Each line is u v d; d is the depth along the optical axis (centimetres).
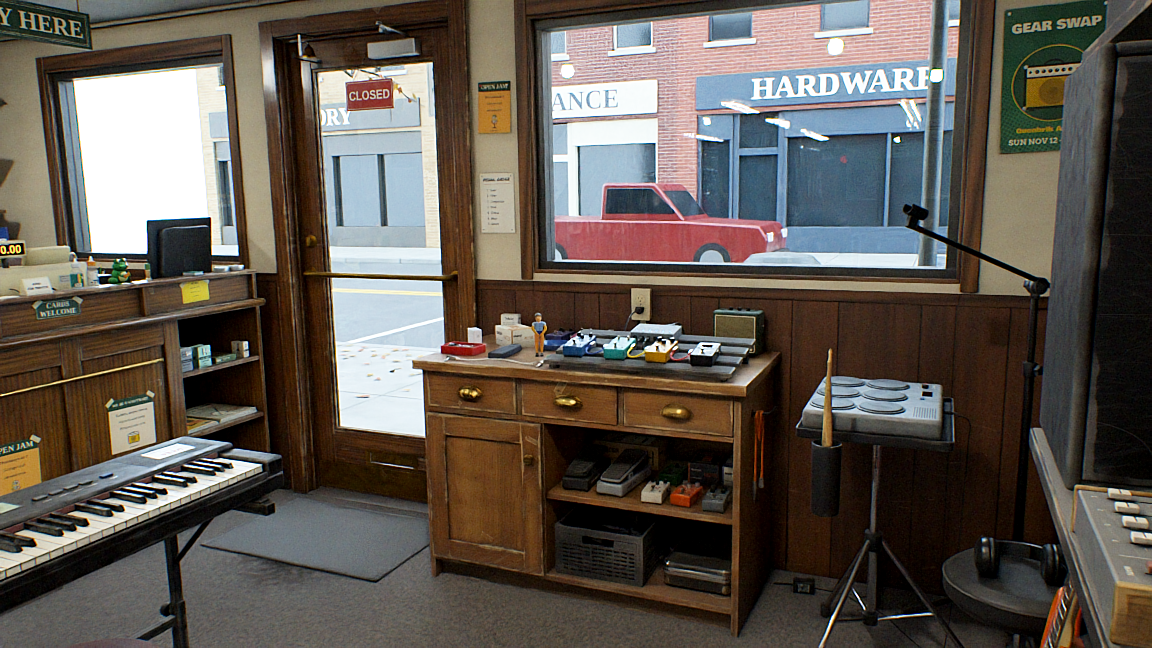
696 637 256.5
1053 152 246.9
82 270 317.9
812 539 294.5
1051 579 179.0
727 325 282.3
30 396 281.1
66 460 293.9
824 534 292.5
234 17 363.3
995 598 177.3
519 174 318.0
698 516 256.2
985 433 266.3
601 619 268.3
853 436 207.1
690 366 250.2
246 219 378.2
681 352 266.1
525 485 276.2
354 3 337.3
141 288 315.4
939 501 275.2
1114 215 89.2
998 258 257.1
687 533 291.3
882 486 281.9
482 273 332.4
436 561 299.3
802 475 292.4
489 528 285.7
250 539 334.6
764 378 274.5
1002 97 249.6
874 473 228.2
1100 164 89.0
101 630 266.8
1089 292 91.3
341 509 365.0
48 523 146.2
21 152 433.5
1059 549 179.6
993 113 251.7
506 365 273.5
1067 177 106.7
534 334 287.7
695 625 263.6
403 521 350.4
